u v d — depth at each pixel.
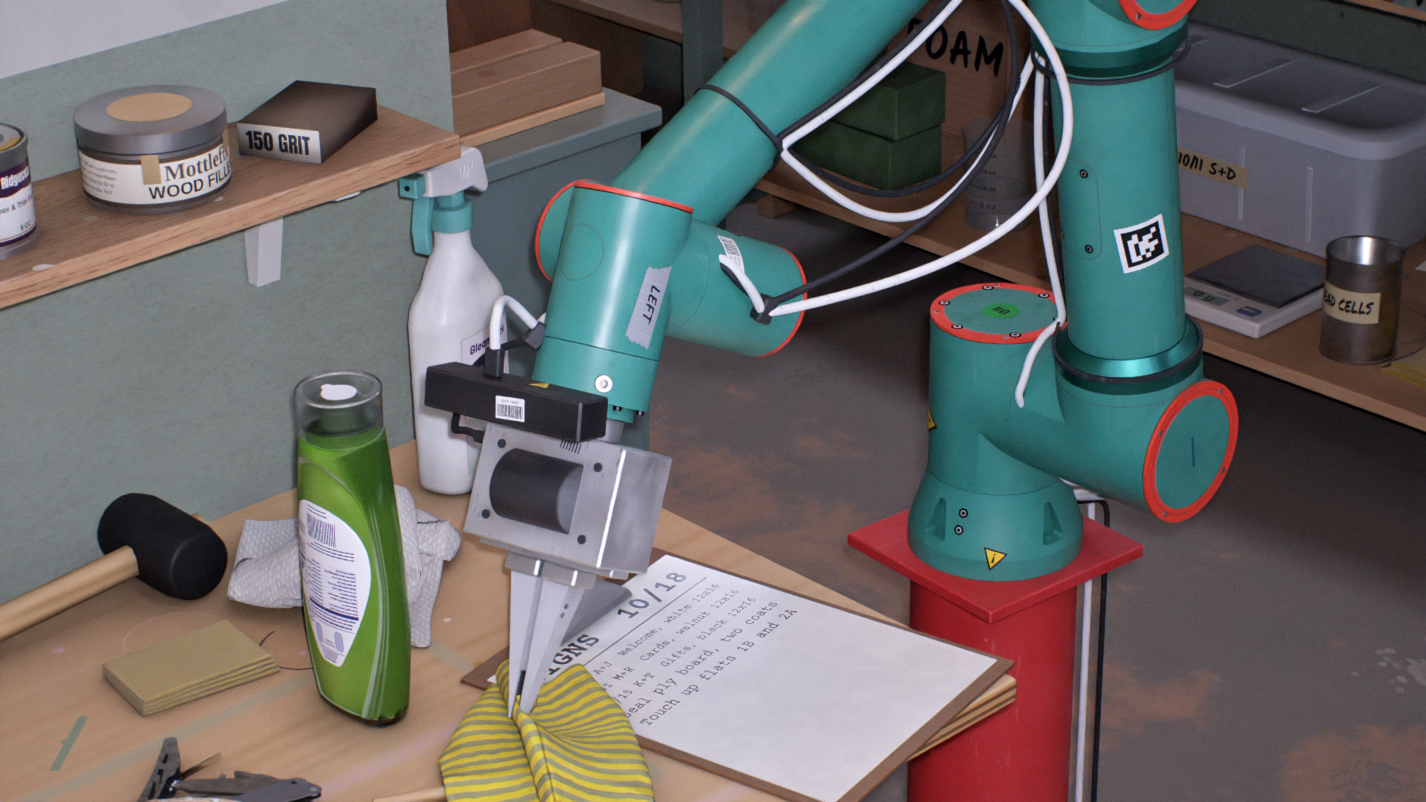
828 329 4.337
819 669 1.997
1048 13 2.052
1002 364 2.300
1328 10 4.173
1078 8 2.031
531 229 2.652
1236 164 4.037
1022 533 2.359
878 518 3.783
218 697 1.985
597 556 1.814
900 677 1.986
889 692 1.968
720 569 2.132
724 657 2.014
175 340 2.191
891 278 1.910
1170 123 2.110
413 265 2.337
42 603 2.048
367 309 2.317
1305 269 3.870
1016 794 2.464
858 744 1.909
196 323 2.200
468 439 2.234
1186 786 3.195
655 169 1.995
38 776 1.898
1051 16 2.050
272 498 2.255
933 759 2.473
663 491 1.858
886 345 4.281
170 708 1.973
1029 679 2.418
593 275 1.828
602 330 1.826
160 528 2.091
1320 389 3.639
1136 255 2.143
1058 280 2.258
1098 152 2.102
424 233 2.155
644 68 5.354
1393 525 3.742
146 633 2.067
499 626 2.068
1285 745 3.268
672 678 1.990
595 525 1.817
